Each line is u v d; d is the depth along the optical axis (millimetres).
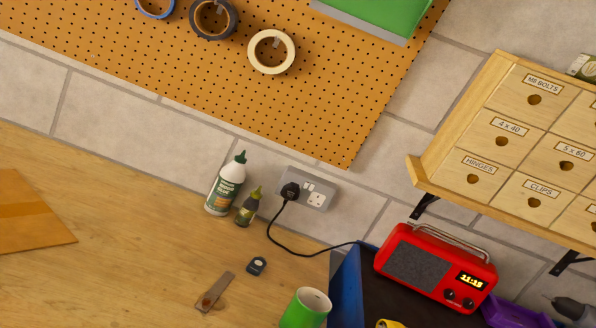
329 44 1223
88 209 1189
